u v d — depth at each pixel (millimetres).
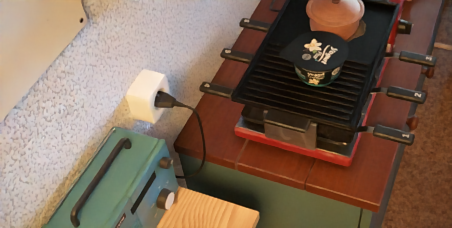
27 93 701
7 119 679
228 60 1287
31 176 750
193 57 1135
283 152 1104
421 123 2192
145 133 1024
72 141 817
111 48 850
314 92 1038
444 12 2596
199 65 1173
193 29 1101
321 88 1043
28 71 679
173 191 926
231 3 1250
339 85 1044
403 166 2071
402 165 2074
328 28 1071
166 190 878
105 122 887
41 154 758
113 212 775
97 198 790
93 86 831
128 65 908
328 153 1047
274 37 1146
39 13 671
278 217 1210
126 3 857
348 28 1073
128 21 875
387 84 1195
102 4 800
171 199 885
